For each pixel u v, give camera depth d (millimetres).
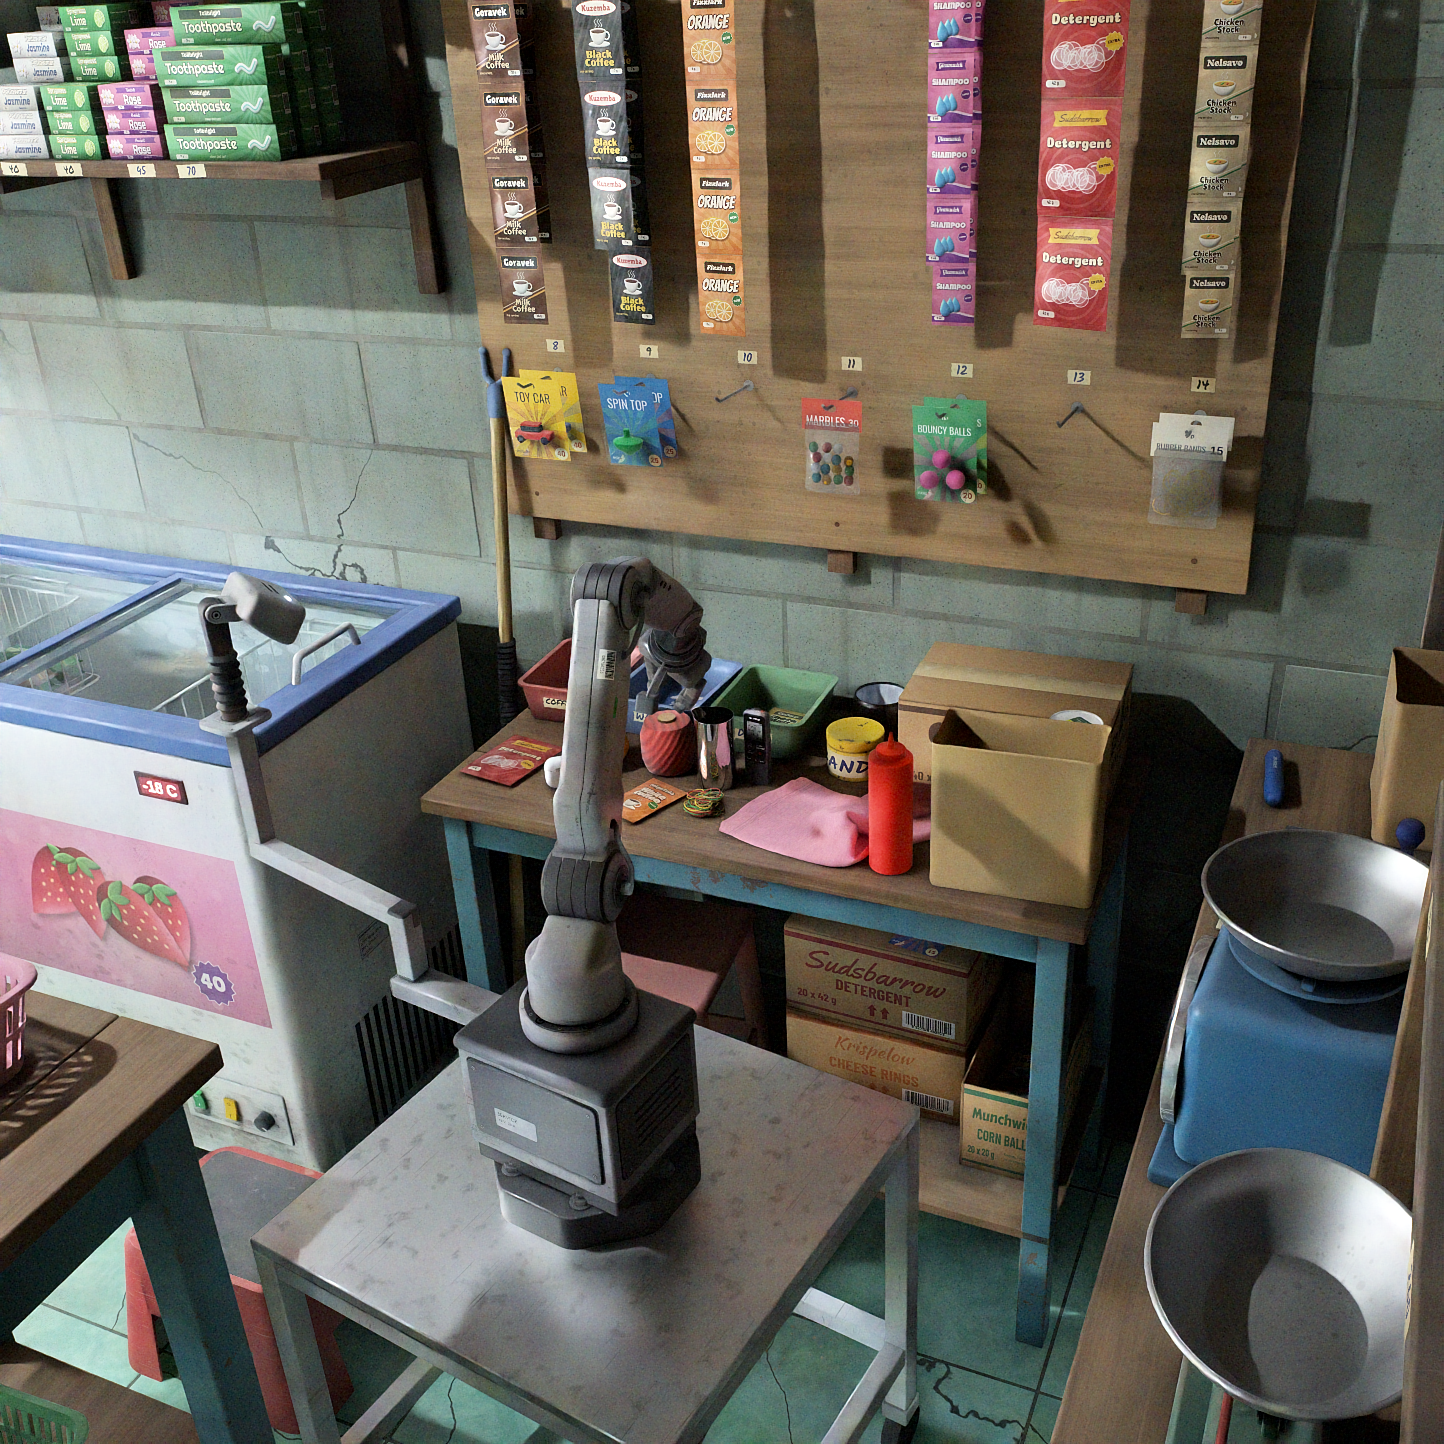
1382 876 1305
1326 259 1809
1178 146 1790
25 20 2423
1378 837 1806
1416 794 1768
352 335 2436
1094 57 1707
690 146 1951
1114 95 1721
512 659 2449
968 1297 2242
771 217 2030
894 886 1892
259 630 1646
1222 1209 1088
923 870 1921
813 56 1916
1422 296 1785
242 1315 2050
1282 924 1292
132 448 2741
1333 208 1782
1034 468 2035
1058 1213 2097
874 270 2005
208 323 2542
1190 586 2019
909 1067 2241
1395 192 1749
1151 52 1758
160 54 2063
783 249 2043
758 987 2460
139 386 2665
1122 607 2106
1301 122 1728
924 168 1921
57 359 2717
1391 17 1676
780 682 2323
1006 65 1828
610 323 2198
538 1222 1604
